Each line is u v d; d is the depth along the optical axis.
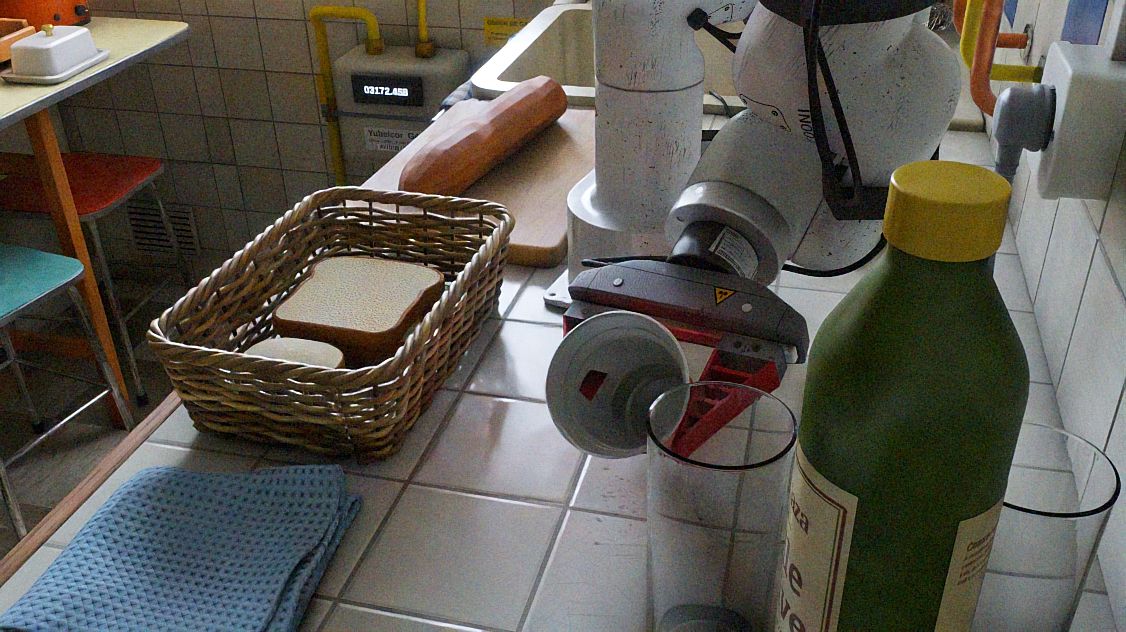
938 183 0.299
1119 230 0.591
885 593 0.339
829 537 0.342
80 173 2.207
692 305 0.594
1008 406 0.307
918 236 0.296
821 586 0.353
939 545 0.327
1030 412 0.682
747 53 0.580
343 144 2.190
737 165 0.628
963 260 0.295
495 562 0.572
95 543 0.569
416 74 2.065
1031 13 0.934
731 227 0.618
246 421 0.655
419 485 0.631
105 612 0.527
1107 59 0.618
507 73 1.332
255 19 2.278
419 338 0.629
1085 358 0.630
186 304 0.673
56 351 2.121
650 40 0.701
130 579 0.551
